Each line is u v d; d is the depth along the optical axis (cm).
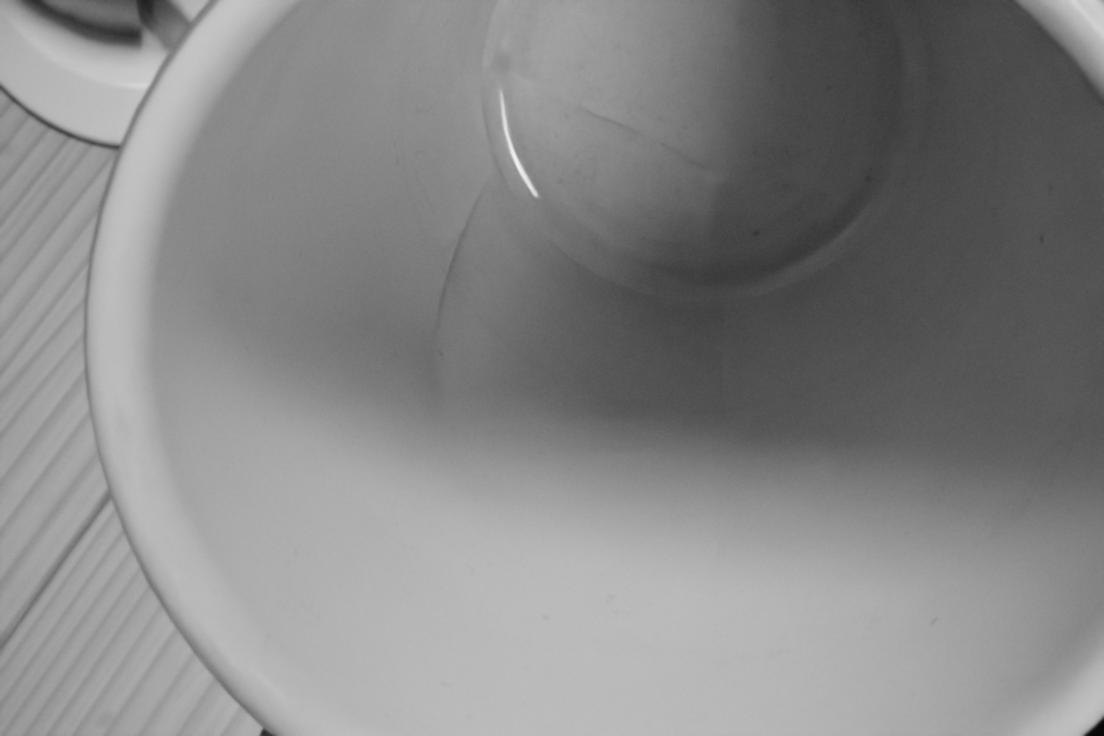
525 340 23.4
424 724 17.1
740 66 23.9
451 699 17.6
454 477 20.7
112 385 15.3
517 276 24.1
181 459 16.1
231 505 16.9
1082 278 18.5
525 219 24.7
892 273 23.5
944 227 22.8
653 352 24.1
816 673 18.3
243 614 16.3
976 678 16.7
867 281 23.8
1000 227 21.3
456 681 17.9
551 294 24.3
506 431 21.9
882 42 23.6
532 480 21.4
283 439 18.3
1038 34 18.1
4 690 46.0
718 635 19.4
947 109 23.1
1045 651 16.0
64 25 50.1
